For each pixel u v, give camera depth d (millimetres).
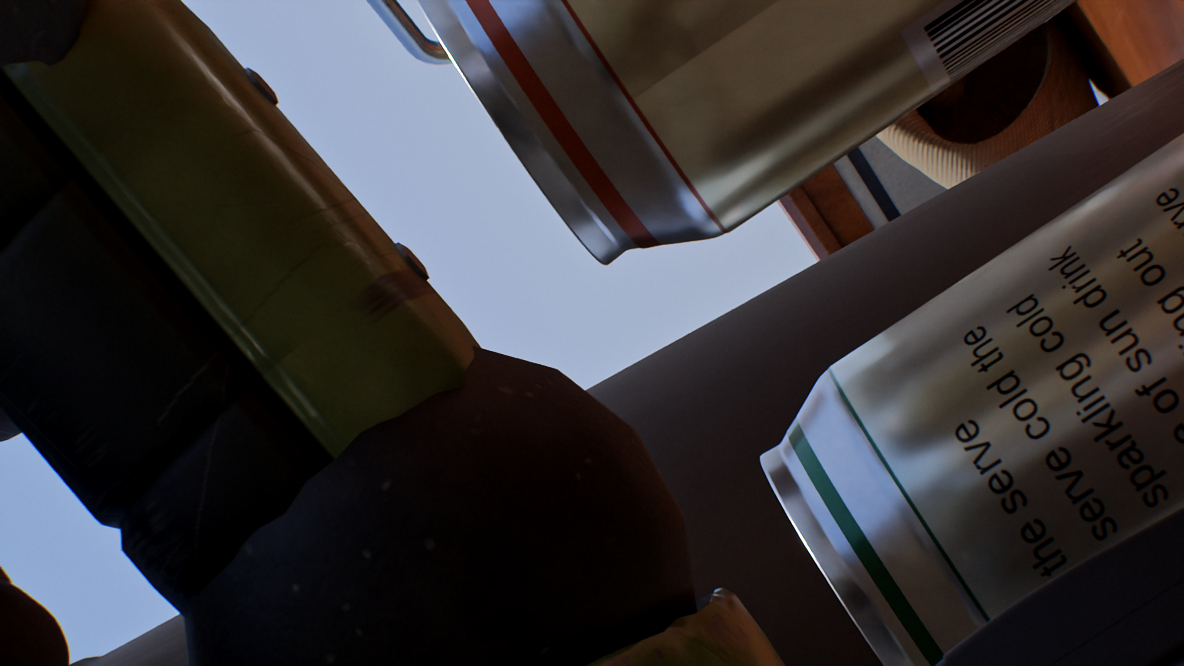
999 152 875
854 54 401
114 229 124
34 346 125
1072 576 398
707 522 619
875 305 645
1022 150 691
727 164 406
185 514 124
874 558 454
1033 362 452
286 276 124
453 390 125
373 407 124
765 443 627
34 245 124
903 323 475
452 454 122
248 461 123
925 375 459
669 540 127
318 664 121
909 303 641
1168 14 690
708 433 634
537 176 405
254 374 123
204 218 124
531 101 401
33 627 202
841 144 416
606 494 125
